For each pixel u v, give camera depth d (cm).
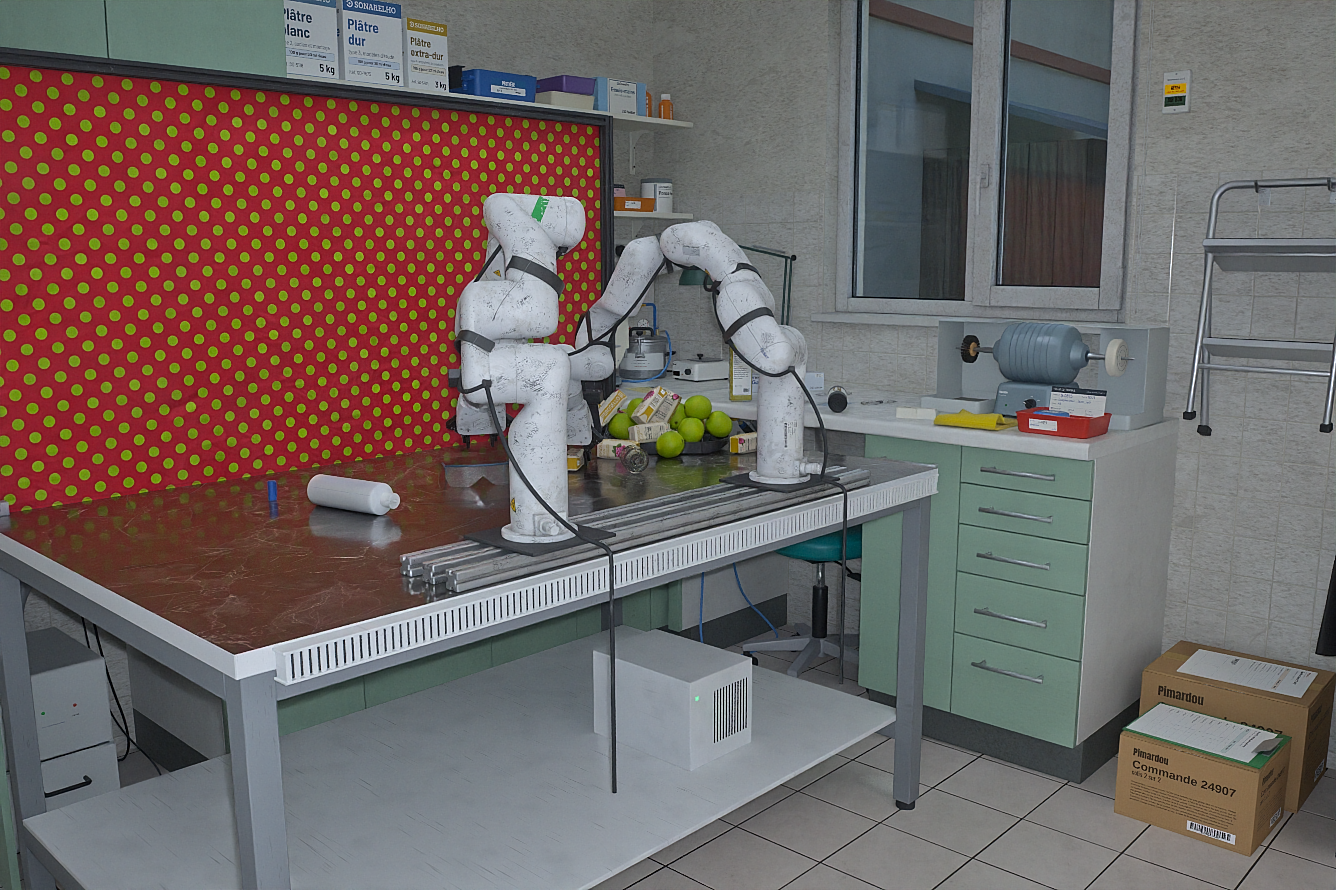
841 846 258.7
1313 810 271.9
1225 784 253.1
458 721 271.7
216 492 238.4
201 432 246.6
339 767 246.7
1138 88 313.6
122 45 255.9
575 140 315.7
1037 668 285.3
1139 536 297.9
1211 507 307.5
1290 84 281.3
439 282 288.0
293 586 169.5
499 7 372.9
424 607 160.3
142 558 185.4
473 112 288.8
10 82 210.7
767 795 283.7
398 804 229.9
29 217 216.1
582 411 255.7
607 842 214.9
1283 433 292.5
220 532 203.2
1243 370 276.5
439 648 164.6
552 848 212.7
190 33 266.9
